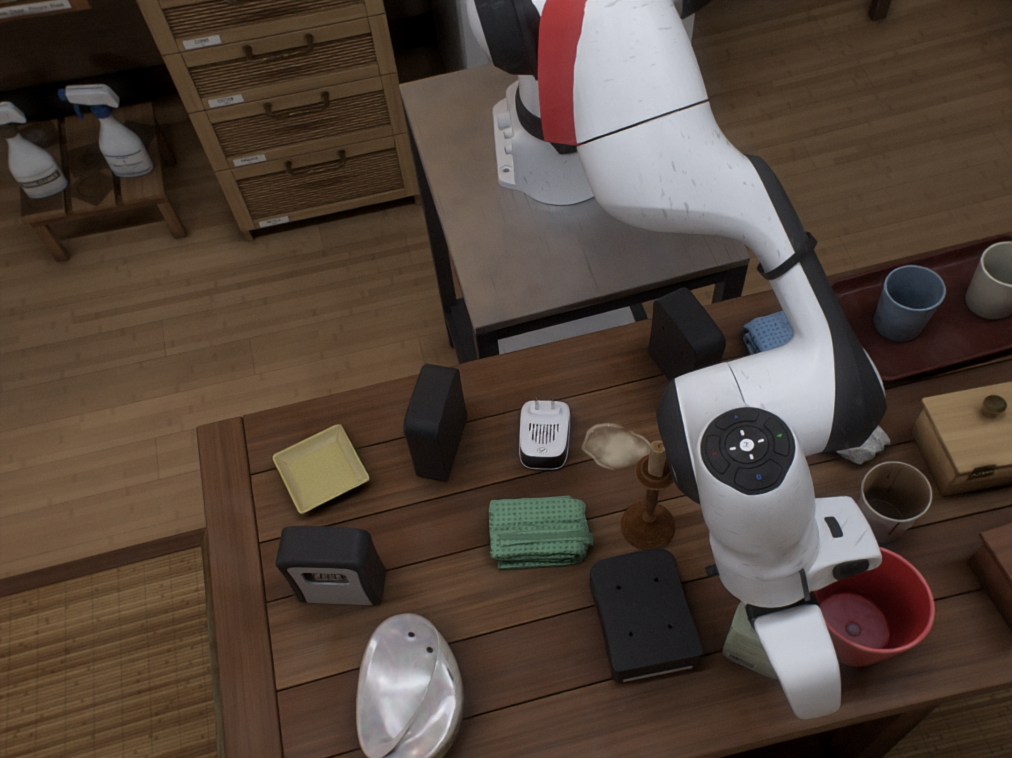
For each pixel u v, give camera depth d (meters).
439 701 1.037
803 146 2.401
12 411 2.157
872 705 1.056
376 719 1.061
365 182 2.265
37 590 1.957
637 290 1.389
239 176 2.161
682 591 1.082
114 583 1.955
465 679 1.089
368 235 2.344
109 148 2.186
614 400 1.249
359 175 2.244
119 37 2.447
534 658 1.096
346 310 2.242
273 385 2.154
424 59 2.618
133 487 2.053
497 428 1.238
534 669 1.090
